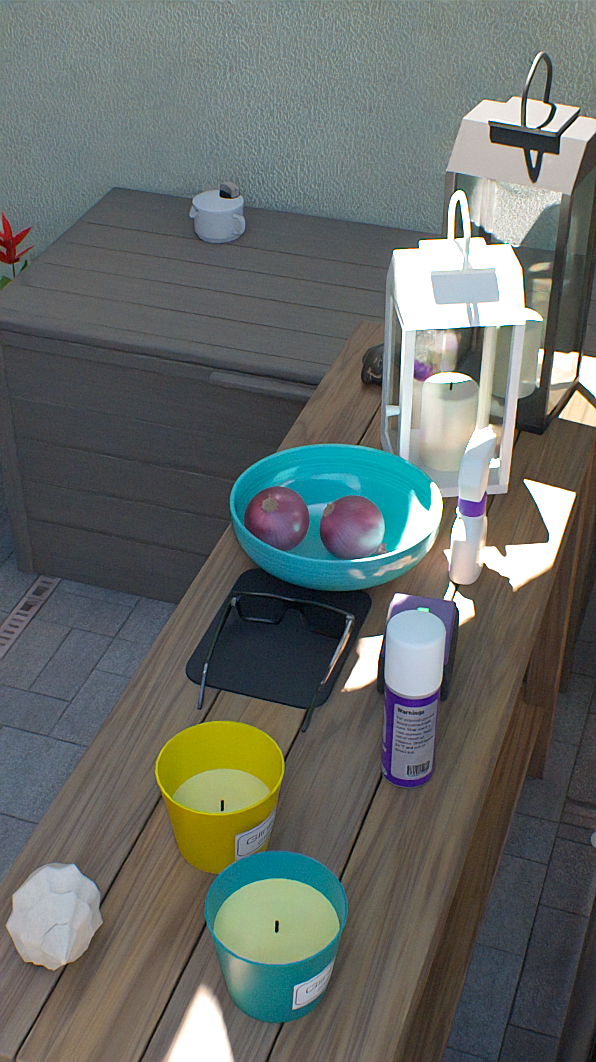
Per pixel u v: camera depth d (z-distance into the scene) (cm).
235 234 279.5
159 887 129.8
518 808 243.6
